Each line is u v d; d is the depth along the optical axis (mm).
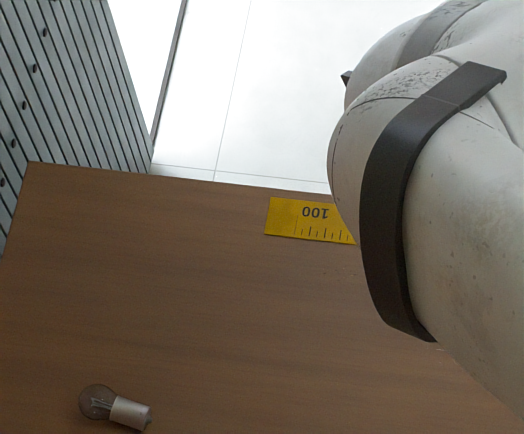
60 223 977
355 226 463
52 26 1451
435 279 418
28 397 923
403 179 420
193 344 930
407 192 422
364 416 899
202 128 1999
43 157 1472
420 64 460
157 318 940
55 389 924
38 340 940
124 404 897
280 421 902
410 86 448
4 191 1365
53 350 936
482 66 447
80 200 983
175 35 2067
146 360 927
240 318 935
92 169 993
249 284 945
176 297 945
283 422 901
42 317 947
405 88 449
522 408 399
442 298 418
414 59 515
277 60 2038
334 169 466
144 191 982
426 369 909
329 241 953
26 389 925
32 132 1427
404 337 920
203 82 2032
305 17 2066
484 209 396
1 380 930
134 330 937
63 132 1530
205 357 925
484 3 508
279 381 913
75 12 1524
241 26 2069
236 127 1995
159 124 2008
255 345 926
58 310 948
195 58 2051
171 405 912
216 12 2083
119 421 898
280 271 947
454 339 423
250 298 941
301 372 915
